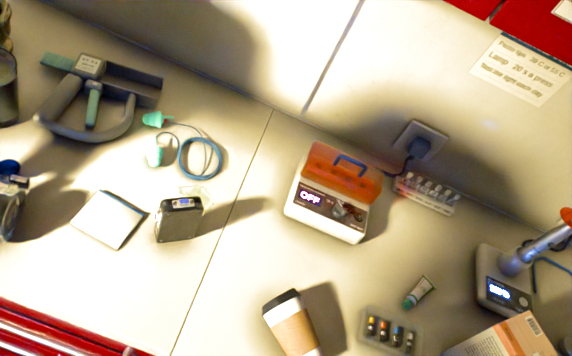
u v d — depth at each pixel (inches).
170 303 28.04
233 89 39.88
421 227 38.34
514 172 39.18
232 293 29.70
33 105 32.42
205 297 28.97
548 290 39.23
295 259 32.64
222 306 29.01
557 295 39.26
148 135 34.28
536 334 28.42
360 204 34.83
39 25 36.59
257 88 39.35
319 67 36.40
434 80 34.80
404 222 38.02
